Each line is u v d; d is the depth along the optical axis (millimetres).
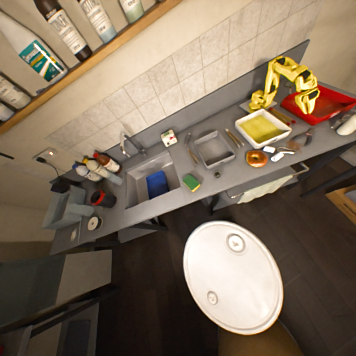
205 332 1007
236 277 573
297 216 1123
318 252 976
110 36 422
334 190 1110
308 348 803
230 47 616
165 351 1043
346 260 907
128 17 407
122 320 1262
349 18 645
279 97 752
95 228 790
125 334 1200
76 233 871
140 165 989
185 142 844
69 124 726
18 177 957
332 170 1181
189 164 775
